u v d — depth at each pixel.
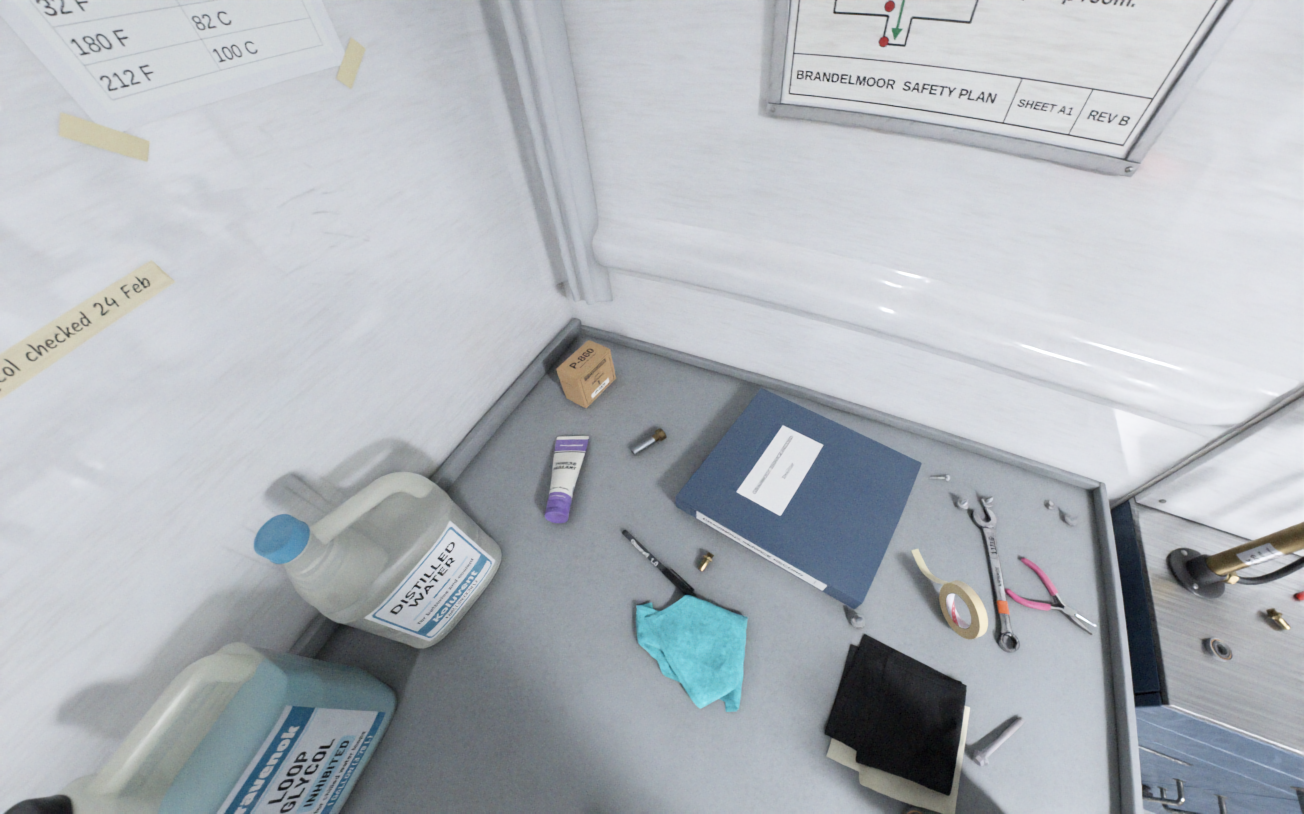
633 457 0.720
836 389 0.738
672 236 0.642
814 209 0.518
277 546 0.334
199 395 0.350
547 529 0.645
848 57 0.372
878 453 0.656
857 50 0.364
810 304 0.587
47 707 0.289
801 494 0.620
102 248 0.260
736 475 0.648
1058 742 0.416
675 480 0.688
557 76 0.481
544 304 0.811
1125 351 0.446
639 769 0.442
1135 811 0.353
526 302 0.762
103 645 0.320
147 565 0.342
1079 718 0.428
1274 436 0.409
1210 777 0.523
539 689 0.502
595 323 0.895
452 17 0.436
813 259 0.570
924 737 0.432
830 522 0.589
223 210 0.322
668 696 0.492
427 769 0.444
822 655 0.509
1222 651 0.436
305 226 0.390
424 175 0.491
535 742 0.463
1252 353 0.380
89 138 0.234
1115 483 0.593
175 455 0.344
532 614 0.564
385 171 0.444
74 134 0.227
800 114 0.430
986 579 0.547
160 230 0.288
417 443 0.632
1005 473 0.649
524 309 0.763
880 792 0.400
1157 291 0.390
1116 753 0.400
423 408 0.623
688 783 0.431
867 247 0.524
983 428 0.646
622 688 0.500
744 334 0.740
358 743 0.425
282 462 0.444
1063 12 0.277
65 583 0.288
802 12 0.359
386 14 0.375
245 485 0.412
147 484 0.328
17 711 0.272
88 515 0.294
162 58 0.251
